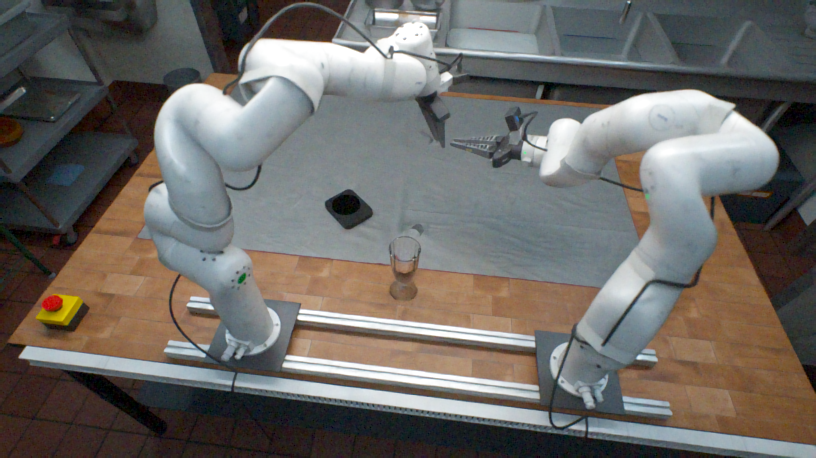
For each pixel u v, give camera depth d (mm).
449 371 1013
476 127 1613
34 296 2055
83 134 2601
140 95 3052
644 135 640
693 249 579
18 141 1998
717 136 571
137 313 1097
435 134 1087
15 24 1853
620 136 669
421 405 965
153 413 1586
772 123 1898
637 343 645
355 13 2046
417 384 965
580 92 1919
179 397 1538
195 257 788
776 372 1024
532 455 1436
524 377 1007
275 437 1673
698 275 643
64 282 1152
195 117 611
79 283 1151
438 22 1853
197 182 654
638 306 614
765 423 949
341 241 1256
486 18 2193
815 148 2218
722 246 1267
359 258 1218
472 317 1105
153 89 2999
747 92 1763
